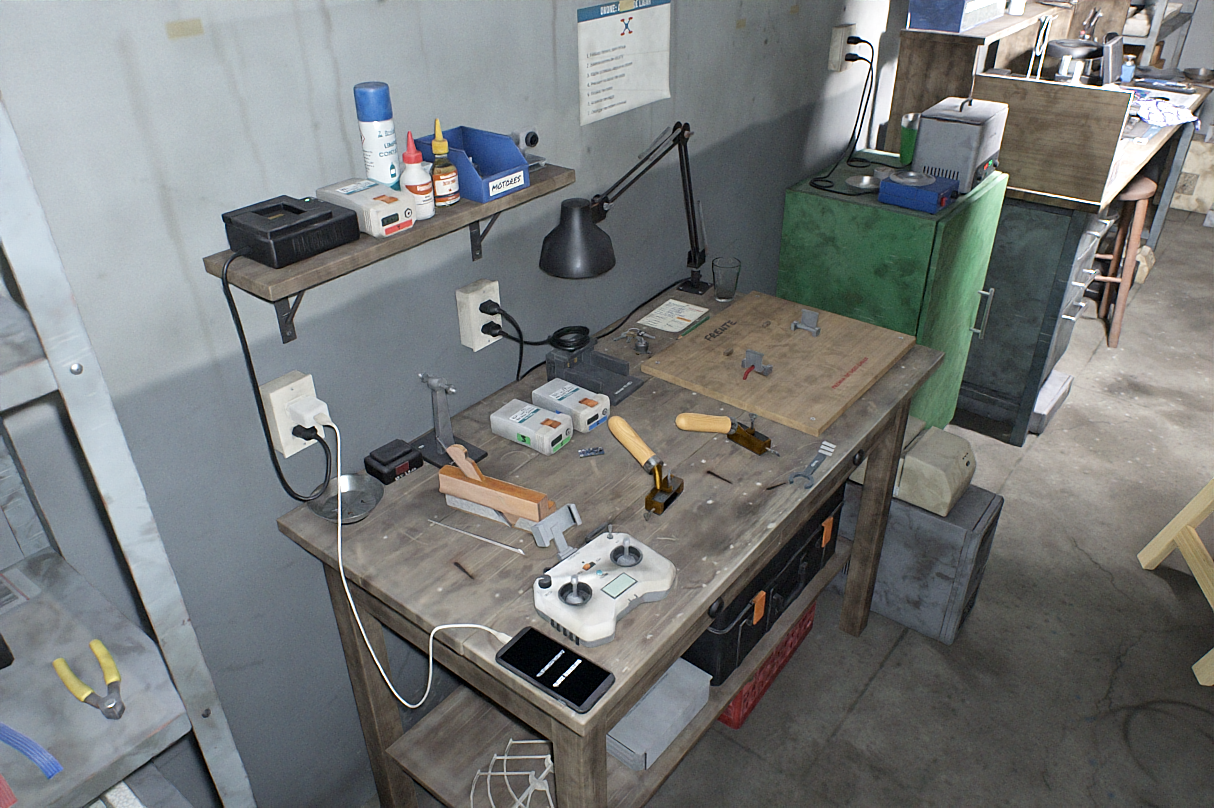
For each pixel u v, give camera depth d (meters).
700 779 1.919
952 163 2.379
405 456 1.522
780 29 2.197
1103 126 2.397
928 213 2.295
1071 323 3.063
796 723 2.038
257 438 1.371
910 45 2.625
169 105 1.108
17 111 0.982
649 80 1.851
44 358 0.702
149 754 0.904
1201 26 4.588
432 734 1.733
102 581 1.245
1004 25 2.641
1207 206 4.729
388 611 1.431
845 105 2.626
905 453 2.094
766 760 1.956
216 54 1.133
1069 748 1.969
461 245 1.580
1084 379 3.321
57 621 1.034
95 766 0.867
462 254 1.589
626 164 1.883
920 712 2.058
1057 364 3.421
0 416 1.030
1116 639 2.235
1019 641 2.235
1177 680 2.123
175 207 1.155
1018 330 2.836
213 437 1.310
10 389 0.689
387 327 1.506
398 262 1.479
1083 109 2.410
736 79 2.113
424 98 1.412
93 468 0.756
